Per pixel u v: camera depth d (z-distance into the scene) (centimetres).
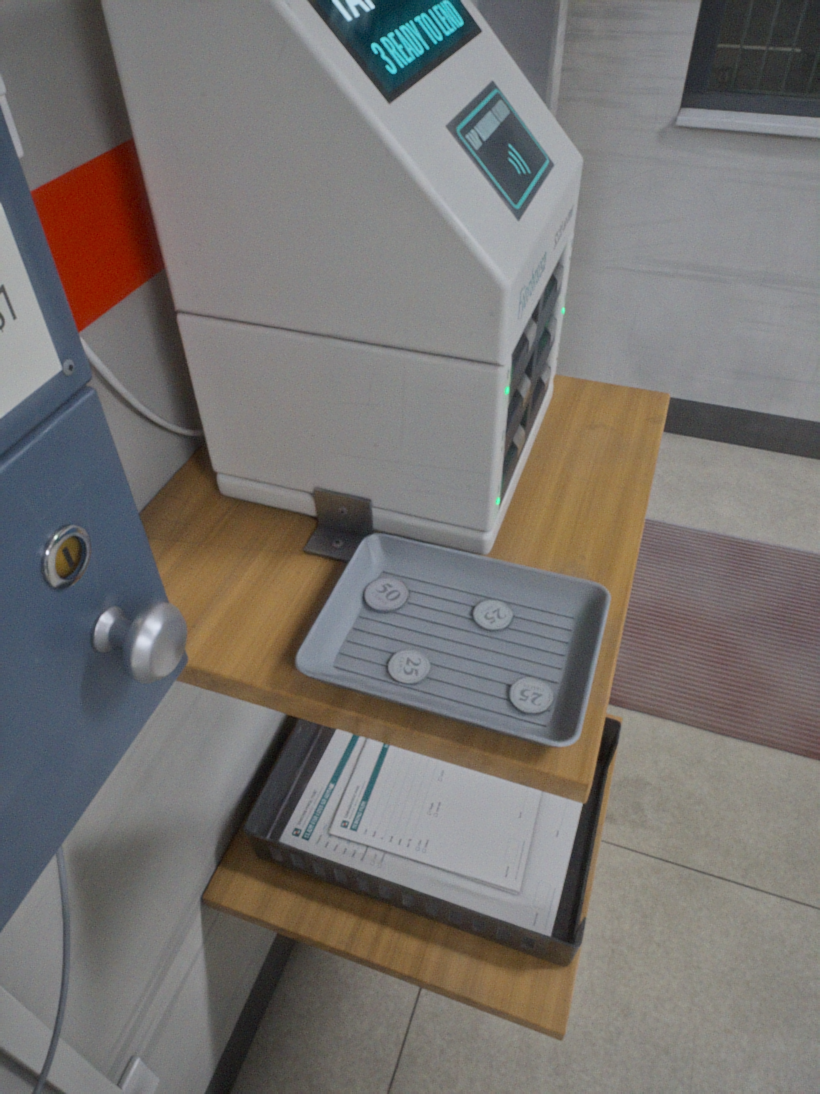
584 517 54.0
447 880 80.6
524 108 46.8
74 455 28.5
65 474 28.3
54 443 27.4
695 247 176.2
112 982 66.9
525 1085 104.1
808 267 171.1
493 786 87.7
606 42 156.1
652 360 197.7
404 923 78.0
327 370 44.6
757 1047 106.8
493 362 40.7
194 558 51.6
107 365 48.7
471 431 44.0
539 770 40.2
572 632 46.2
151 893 70.0
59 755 31.6
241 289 42.9
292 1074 105.3
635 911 120.0
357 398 45.2
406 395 43.9
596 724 41.9
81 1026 63.6
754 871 124.2
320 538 52.4
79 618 30.9
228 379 47.6
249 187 38.6
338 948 76.4
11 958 52.8
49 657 29.7
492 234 38.3
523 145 44.6
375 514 51.3
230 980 94.6
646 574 171.0
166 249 42.8
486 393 42.0
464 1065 105.8
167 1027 79.9
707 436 206.6
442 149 37.8
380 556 50.5
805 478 195.0
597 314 194.5
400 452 46.9
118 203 46.4
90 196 44.1
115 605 33.0
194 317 45.5
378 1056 106.7
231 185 38.9
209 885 81.0
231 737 79.0
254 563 51.2
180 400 57.2
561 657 44.9
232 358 46.4
